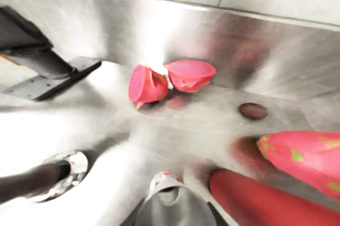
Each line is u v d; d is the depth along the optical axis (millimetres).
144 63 237
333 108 173
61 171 104
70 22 183
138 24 157
